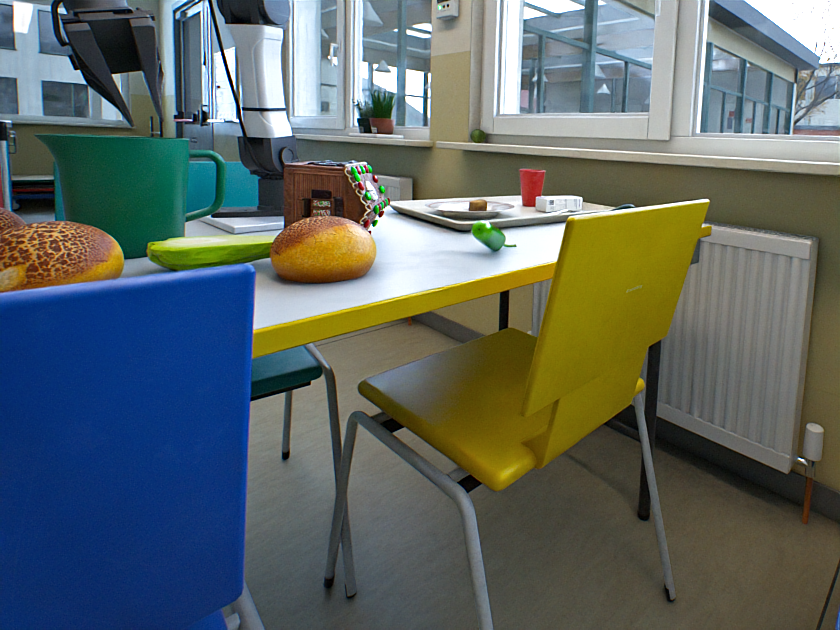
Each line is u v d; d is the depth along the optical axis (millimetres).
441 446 714
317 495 1188
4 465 225
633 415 1571
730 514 1202
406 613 902
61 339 225
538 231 934
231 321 279
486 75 2024
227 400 293
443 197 2197
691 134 1479
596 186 1631
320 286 525
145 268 555
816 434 1143
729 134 1409
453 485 661
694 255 1124
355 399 1636
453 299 561
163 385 264
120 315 239
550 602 942
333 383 963
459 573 995
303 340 432
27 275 412
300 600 914
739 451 1245
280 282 532
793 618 934
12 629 249
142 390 258
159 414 268
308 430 1448
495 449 697
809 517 1204
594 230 579
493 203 1166
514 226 970
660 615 927
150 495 278
